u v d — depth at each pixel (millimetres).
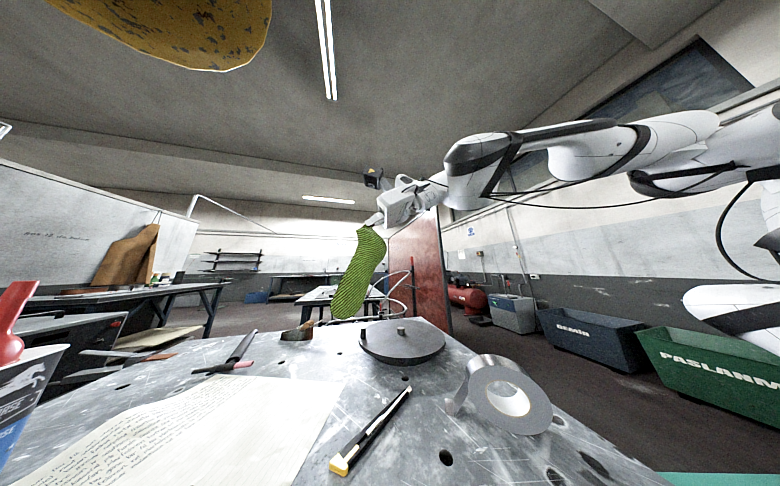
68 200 1196
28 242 1057
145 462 168
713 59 1175
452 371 311
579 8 1301
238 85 1820
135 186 3976
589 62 1646
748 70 1035
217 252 3999
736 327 209
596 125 221
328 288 1934
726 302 215
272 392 262
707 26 1167
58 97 1926
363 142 2661
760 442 722
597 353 1288
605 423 816
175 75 1720
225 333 2021
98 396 258
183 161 2717
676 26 1238
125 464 164
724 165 225
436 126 2374
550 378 1148
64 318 809
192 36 232
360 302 318
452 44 1503
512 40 1481
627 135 232
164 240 1830
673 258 1238
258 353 385
